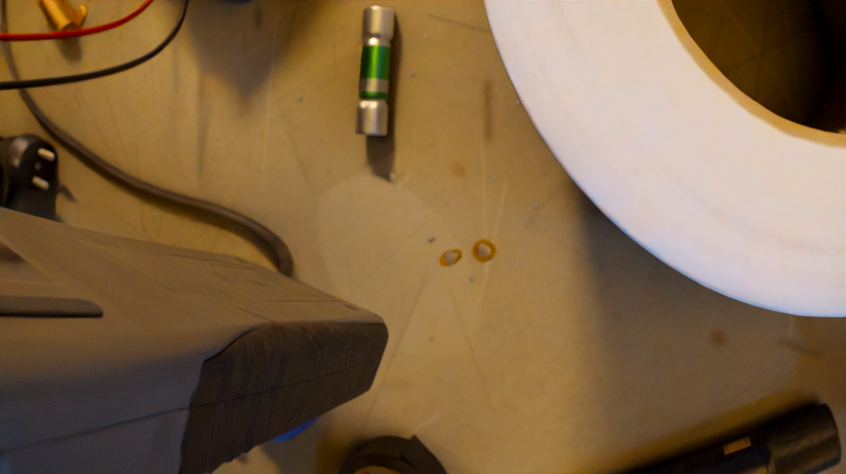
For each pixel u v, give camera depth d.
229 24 0.263
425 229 0.240
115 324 0.065
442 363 0.245
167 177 0.287
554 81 0.113
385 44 0.226
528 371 0.232
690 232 0.107
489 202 0.230
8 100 0.347
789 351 0.194
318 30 0.247
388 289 0.249
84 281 0.077
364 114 0.229
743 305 0.199
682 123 0.105
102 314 0.066
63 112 0.319
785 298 0.101
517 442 0.238
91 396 0.052
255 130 0.264
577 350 0.224
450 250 0.237
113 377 0.056
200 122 0.275
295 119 0.255
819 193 0.096
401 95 0.237
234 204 0.273
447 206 0.236
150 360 0.065
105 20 0.297
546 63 0.113
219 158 0.273
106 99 0.301
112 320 0.066
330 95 0.248
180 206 0.286
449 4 0.225
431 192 0.238
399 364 0.252
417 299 0.245
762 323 0.197
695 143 0.104
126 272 0.098
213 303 0.108
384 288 0.250
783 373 0.195
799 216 0.098
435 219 0.238
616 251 0.215
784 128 0.097
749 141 0.100
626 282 0.215
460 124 0.230
